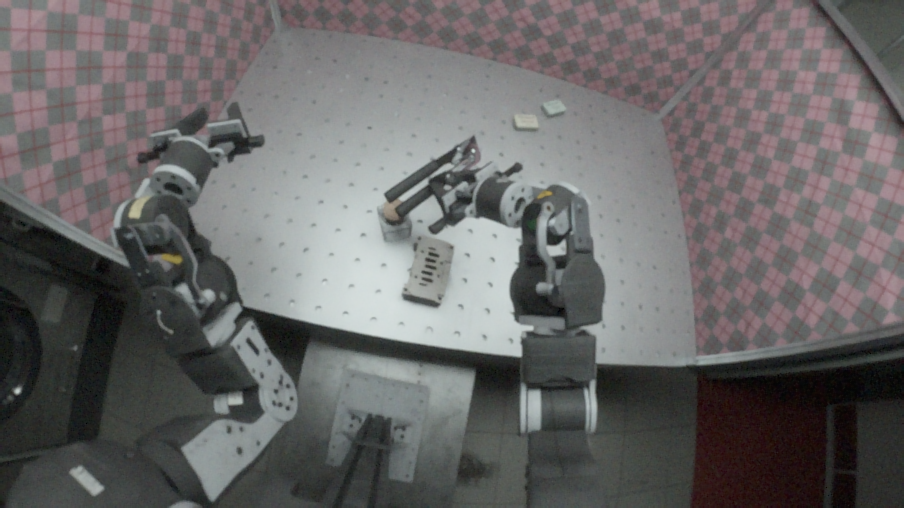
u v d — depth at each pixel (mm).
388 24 816
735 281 600
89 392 833
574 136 838
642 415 1316
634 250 740
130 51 367
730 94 661
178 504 125
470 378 833
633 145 874
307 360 777
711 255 687
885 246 282
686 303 714
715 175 705
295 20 808
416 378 811
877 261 294
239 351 275
